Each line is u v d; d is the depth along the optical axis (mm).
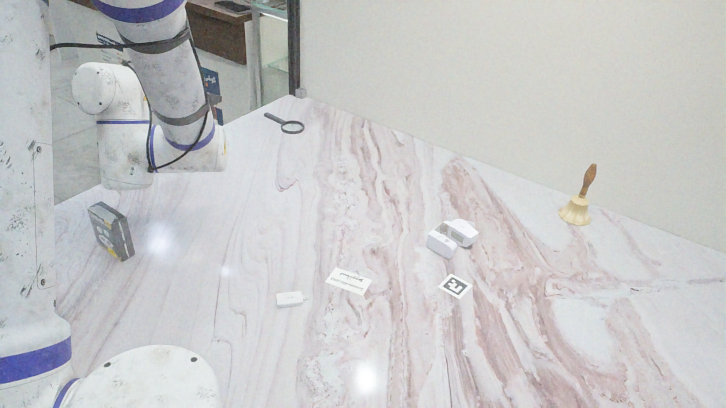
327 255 1231
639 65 1246
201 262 1187
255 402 919
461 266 1230
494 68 1451
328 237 1283
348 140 1663
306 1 1705
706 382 1013
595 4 1240
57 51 3984
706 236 1336
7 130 564
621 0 1207
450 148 1650
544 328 1095
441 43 1506
